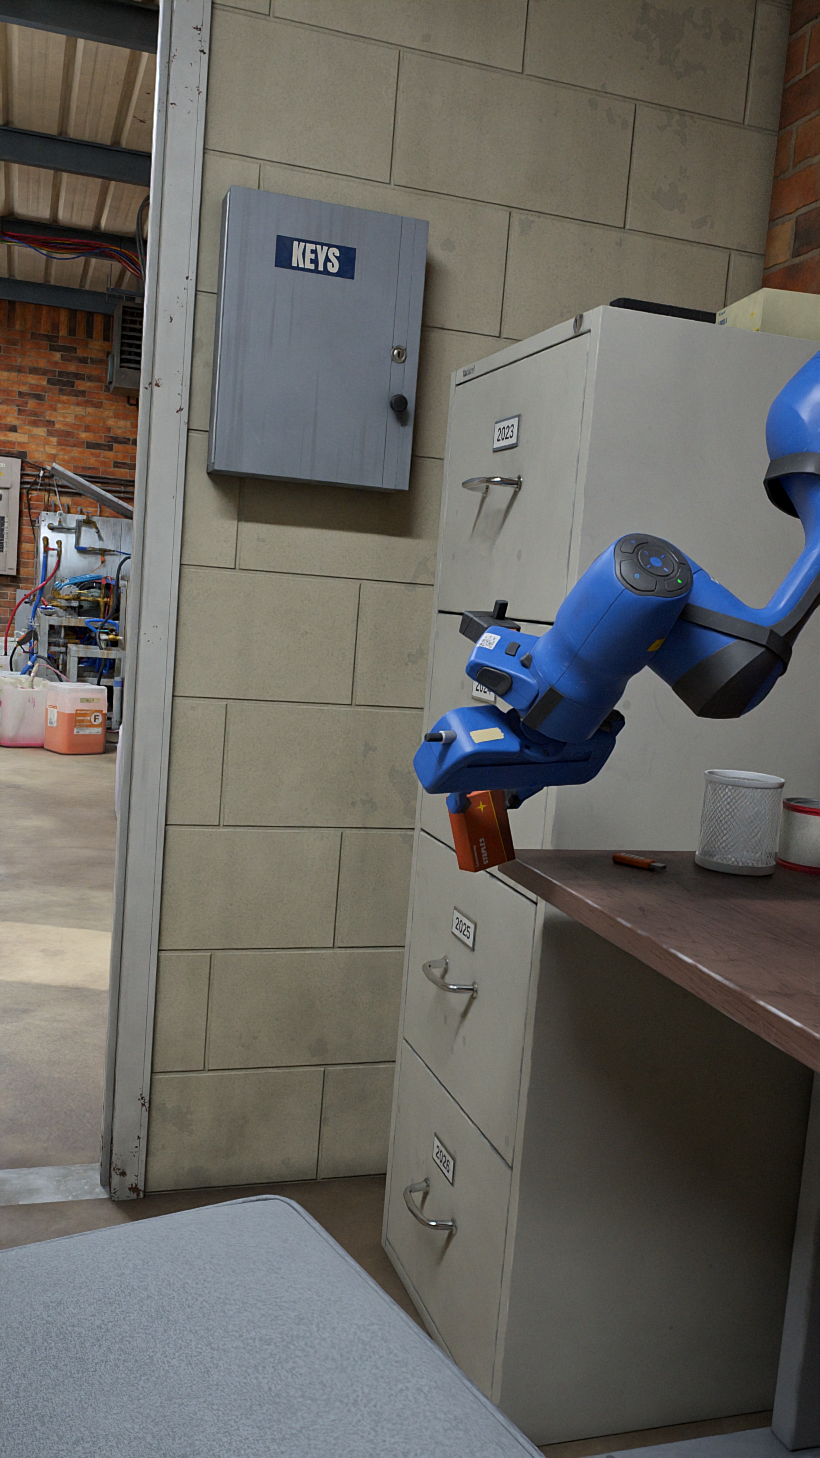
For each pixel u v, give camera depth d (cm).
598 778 135.1
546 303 197.2
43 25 531.8
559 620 100.7
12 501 1100.1
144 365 182.2
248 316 175.2
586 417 130.2
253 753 192.2
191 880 191.8
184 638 186.5
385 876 201.8
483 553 157.4
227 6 176.3
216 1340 85.6
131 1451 74.2
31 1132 214.8
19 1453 72.7
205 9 174.4
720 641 101.8
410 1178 174.9
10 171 797.2
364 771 198.2
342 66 182.4
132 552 187.2
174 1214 104.3
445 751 105.9
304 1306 89.4
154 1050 193.6
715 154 202.7
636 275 201.3
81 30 535.2
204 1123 197.8
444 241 190.7
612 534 131.7
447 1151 160.5
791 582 104.3
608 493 130.9
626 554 96.4
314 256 176.9
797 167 200.1
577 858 126.0
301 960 199.2
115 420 1127.9
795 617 103.3
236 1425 78.0
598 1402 146.3
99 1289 88.9
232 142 179.0
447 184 189.6
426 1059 170.5
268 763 193.1
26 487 1108.5
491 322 194.8
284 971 198.6
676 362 131.3
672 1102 143.8
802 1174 140.6
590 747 113.1
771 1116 148.5
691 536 134.7
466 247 191.9
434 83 186.9
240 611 188.6
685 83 199.5
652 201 200.4
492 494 155.2
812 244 195.4
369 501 192.5
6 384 1095.2
